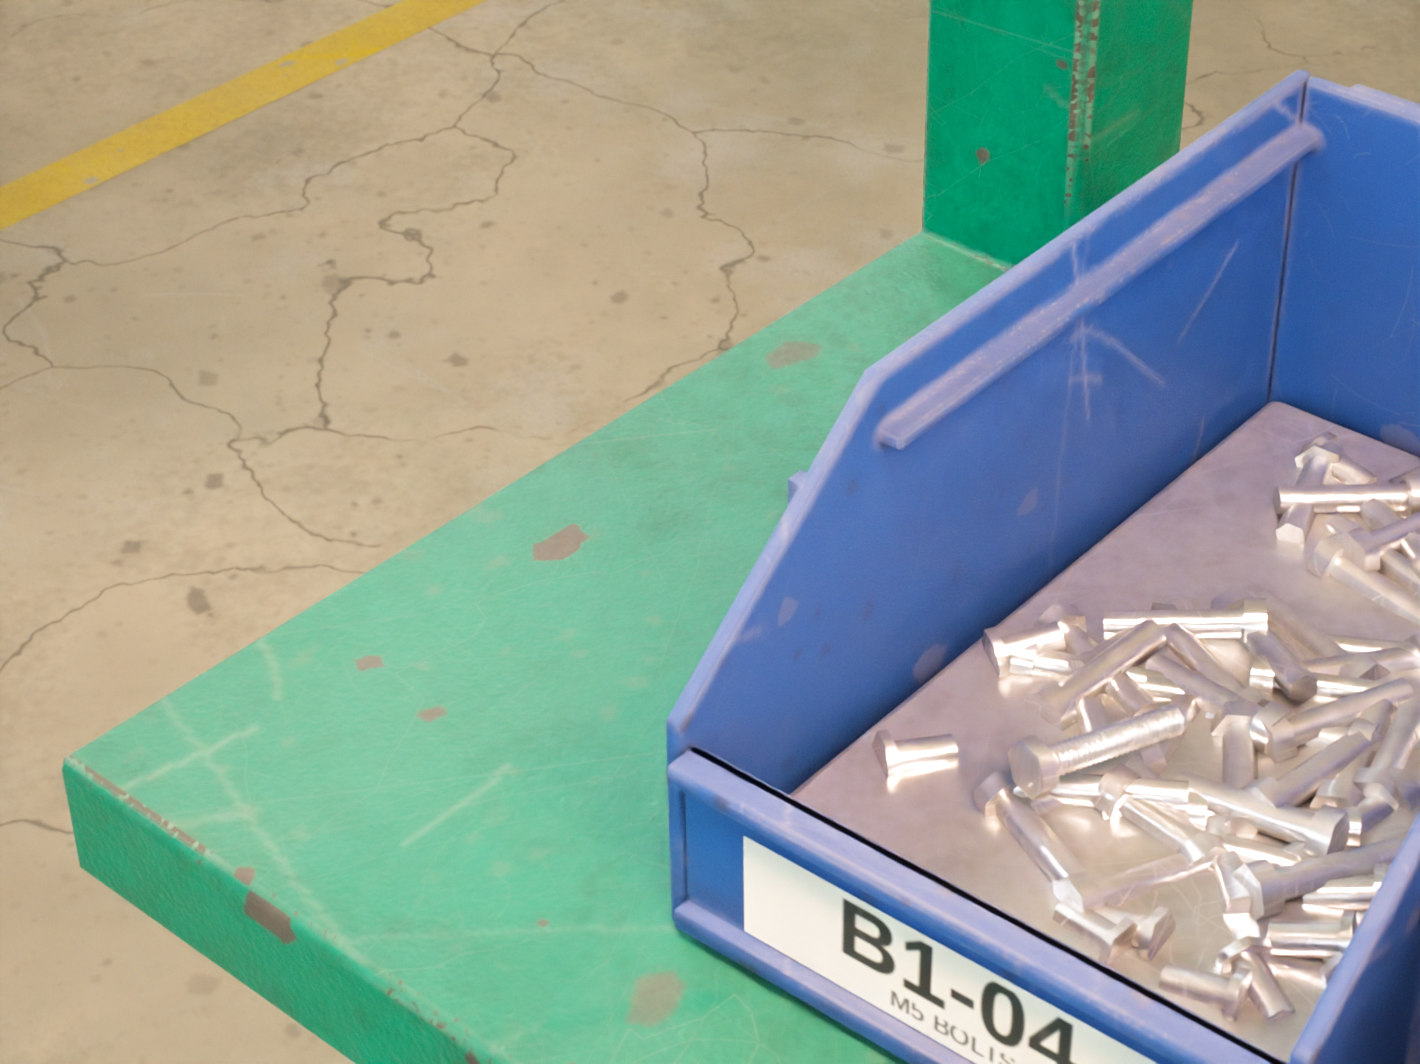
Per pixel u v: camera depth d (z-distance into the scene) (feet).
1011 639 1.520
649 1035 1.383
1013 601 1.587
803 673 1.438
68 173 11.159
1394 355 1.670
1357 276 1.661
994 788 1.426
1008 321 1.465
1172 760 1.462
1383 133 1.604
